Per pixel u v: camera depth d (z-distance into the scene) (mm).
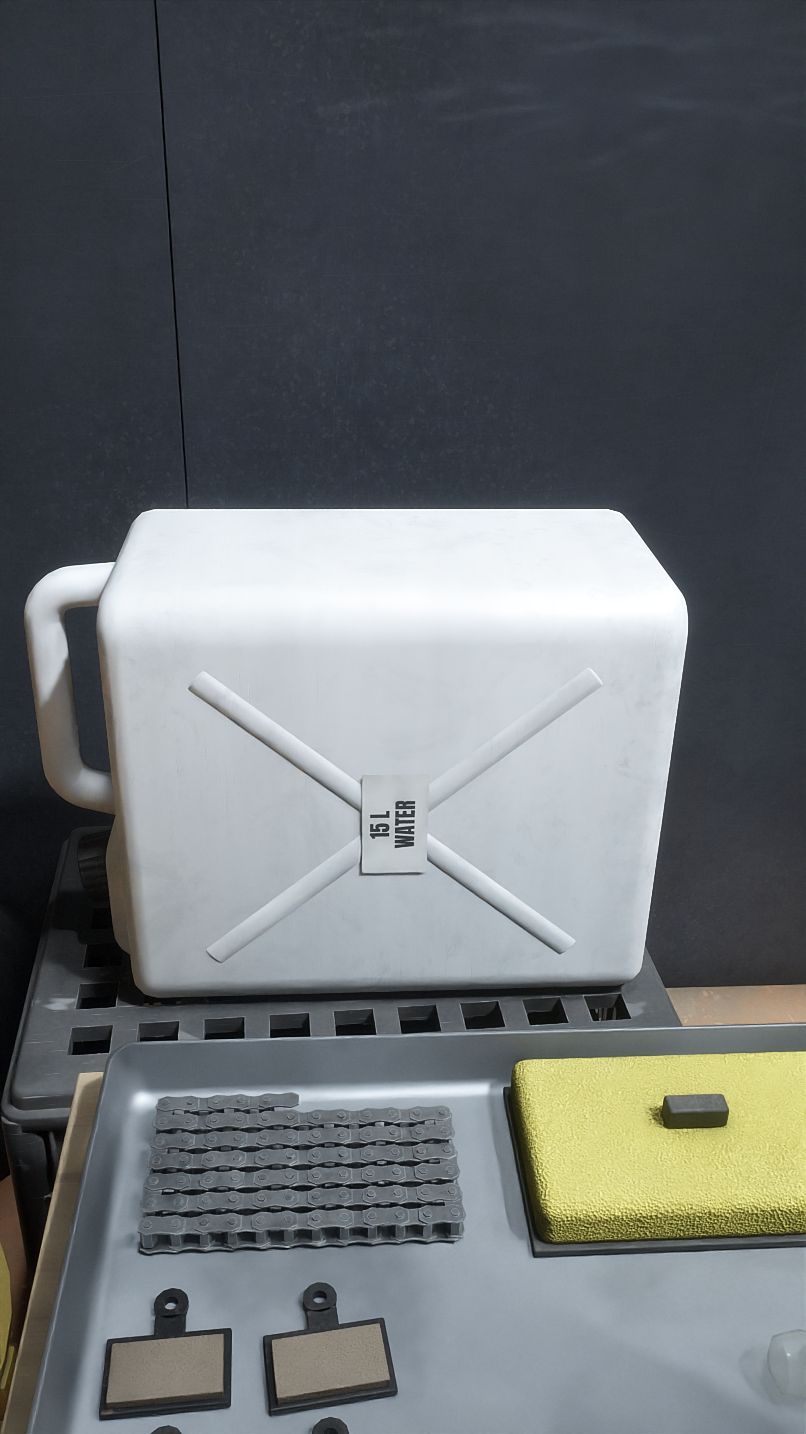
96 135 855
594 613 690
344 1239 557
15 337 913
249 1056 635
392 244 900
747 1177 561
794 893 1201
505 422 967
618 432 976
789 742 1120
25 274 894
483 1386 499
